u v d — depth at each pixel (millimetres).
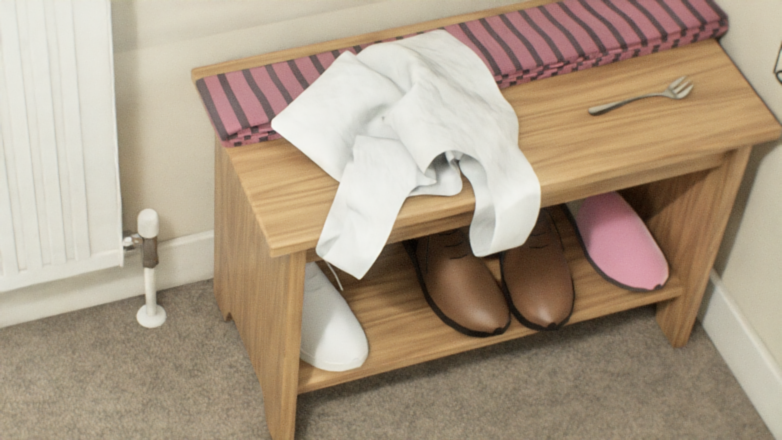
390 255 2432
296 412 2380
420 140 2021
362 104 2093
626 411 2411
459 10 2338
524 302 2341
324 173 2075
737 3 2263
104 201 2255
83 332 2460
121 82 2215
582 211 2455
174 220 2443
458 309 2324
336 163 2064
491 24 2263
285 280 2078
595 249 2423
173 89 2257
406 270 2413
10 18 1973
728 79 2232
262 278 2194
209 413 2372
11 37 1994
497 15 2282
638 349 2490
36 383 2392
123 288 2487
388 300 2373
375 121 2127
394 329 2338
